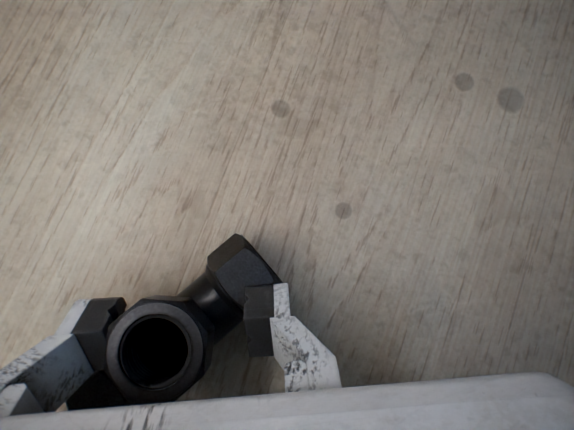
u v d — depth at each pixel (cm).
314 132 16.5
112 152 16.1
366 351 15.3
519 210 16.3
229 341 15.2
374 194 16.2
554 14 17.5
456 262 15.9
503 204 16.3
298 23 17.1
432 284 15.7
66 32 16.7
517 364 15.4
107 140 16.2
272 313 11.1
